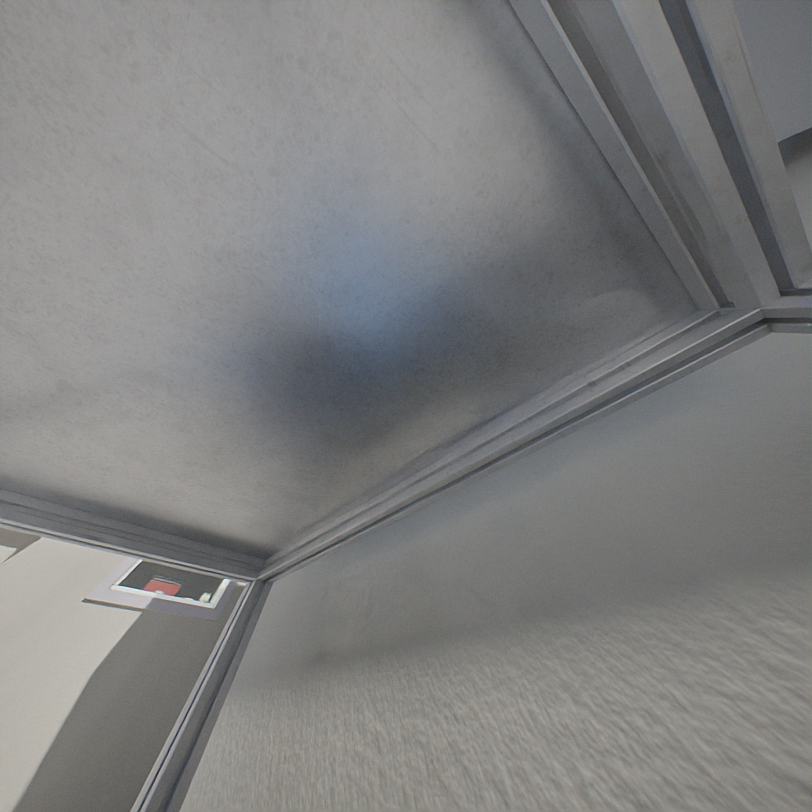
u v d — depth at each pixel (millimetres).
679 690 198
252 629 472
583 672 237
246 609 490
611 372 287
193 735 349
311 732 368
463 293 253
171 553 492
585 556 300
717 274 227
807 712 163
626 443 364
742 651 192
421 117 183
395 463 398
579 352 291
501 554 370
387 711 322
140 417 341
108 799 1080
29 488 427
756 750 165
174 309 259
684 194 183
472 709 270
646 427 362
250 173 199
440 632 348
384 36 162
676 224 207
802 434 253
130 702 1294
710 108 156
